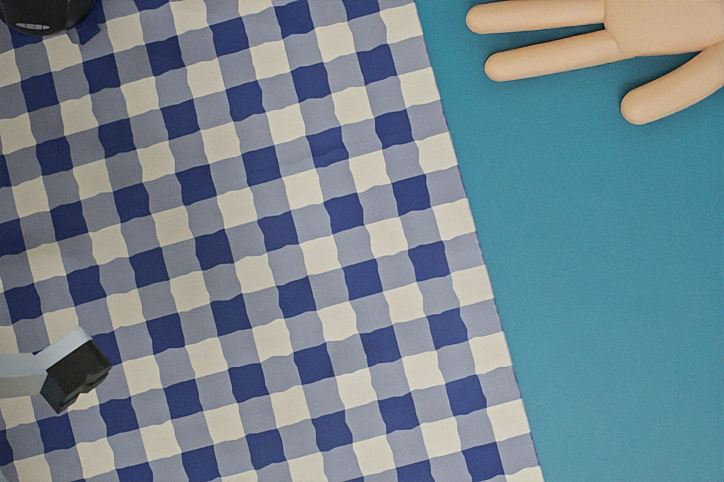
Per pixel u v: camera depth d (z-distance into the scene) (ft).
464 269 2.548
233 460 2.537
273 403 2.540
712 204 2.554
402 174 2.554
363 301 2.546
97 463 2.537
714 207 2.553
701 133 2.558
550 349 2.545
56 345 1.235
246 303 2.547
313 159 2.556
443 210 2.552
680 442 2.539
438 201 2.552
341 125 2.556
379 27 2.564
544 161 2.557
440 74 2.563
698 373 2.543
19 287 2.549
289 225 2.552
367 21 2.565
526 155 2.558
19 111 2.561
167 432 2.539
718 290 2.548
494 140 2.559
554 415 2.541
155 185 2.554
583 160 2.557
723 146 2.557
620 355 2.544
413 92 2.559
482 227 2.553
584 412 2.541
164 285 2.548
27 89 2.562
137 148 2.557
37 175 2.556
